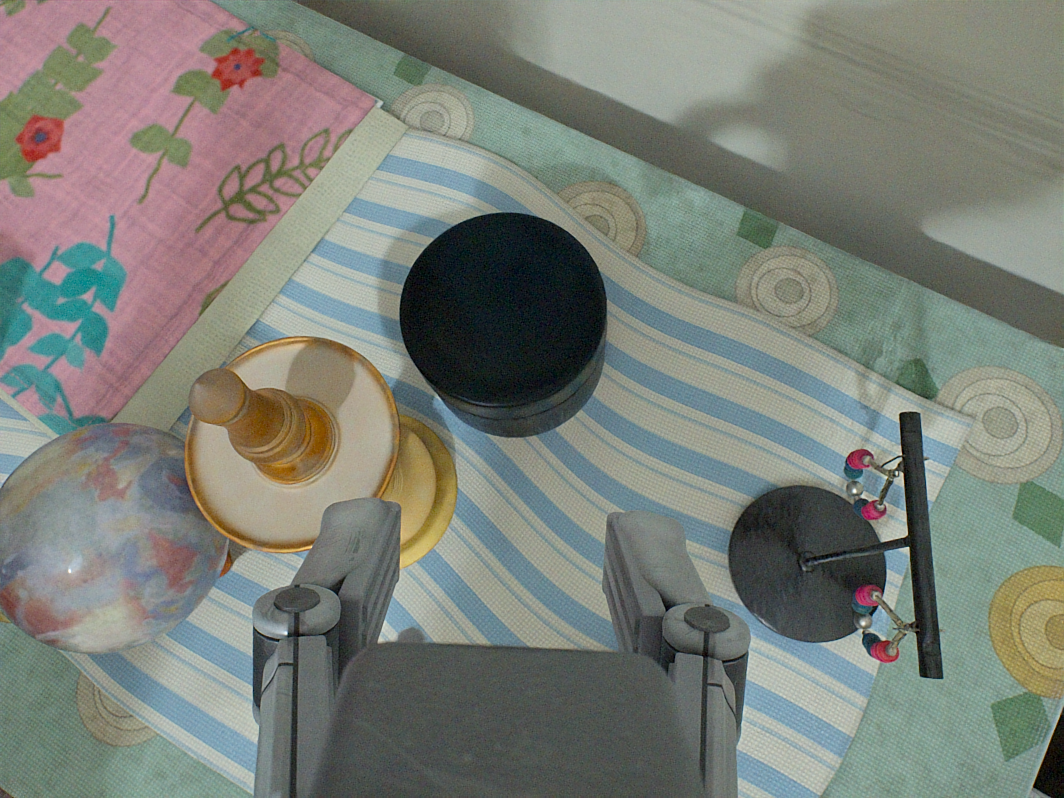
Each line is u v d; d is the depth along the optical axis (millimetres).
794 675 344
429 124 436
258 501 274
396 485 355
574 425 381
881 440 368
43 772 362
